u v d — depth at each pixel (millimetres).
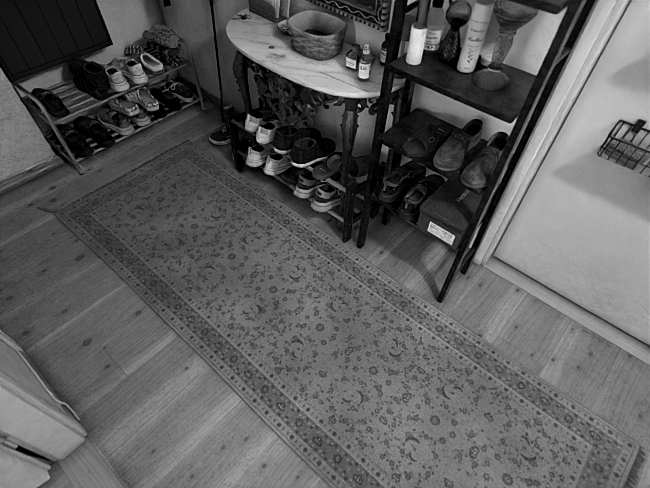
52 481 1387
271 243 2011
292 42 1638
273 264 1933
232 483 1387
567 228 1629
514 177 1561
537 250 1783
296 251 1984
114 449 1446
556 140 1460
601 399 1582
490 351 1685
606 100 1291
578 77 1246
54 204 2148
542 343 1717
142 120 2413
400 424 1504
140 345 1680
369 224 2103
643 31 1143
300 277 1890
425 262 1962
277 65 1598
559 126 1397
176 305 1789
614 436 1498
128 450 1444
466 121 1574
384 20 1529
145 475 1398
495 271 1932
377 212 2130
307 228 2074
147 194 2197
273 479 1395
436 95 1595
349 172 1878
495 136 1456
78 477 1386
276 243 2011
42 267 1906
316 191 1927
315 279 1884
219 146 2462
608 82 1261
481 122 1475
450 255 1990
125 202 2159
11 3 1865
